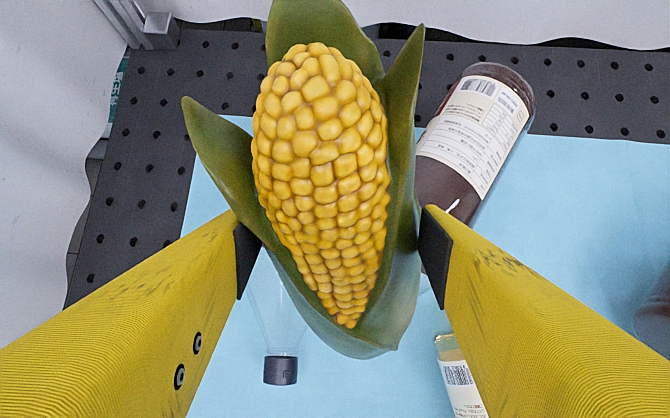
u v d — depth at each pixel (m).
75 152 0.504
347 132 0.075
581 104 0.513
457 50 0.545
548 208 0.475
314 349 0.442
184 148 0.522
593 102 0.513
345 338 0.118
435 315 0.446
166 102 0.554
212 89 0.546
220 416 0.427
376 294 0.104
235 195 0.086
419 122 0.516
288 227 0.088
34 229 0.436
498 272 0.067
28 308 0.419
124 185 0.511
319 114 0.072
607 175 0.483
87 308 0.050
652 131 0.497
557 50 0.537
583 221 0.468
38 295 0.431
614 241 0.460
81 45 0.489
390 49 0.551
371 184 0.082
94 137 0.524
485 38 0.542
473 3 0.495
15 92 0.403
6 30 0.377
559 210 0.473
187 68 0.558
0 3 0.373
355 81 0.077
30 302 0.421
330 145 0.074
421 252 0.113
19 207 0.412
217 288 0.076
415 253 0.116
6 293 0.391
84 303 0.051
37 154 0.429
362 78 0.081
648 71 0.522
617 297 0.442
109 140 0.531
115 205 0.503
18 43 0.391
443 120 0.390
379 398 0.424
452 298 0.085
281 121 0.074
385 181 0.085
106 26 0.526
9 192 0.396
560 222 0.469
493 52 0.541
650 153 0.488
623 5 0.480
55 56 0.444
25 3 0.404
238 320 0.455
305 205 0.081
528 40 0.535
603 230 0.464
